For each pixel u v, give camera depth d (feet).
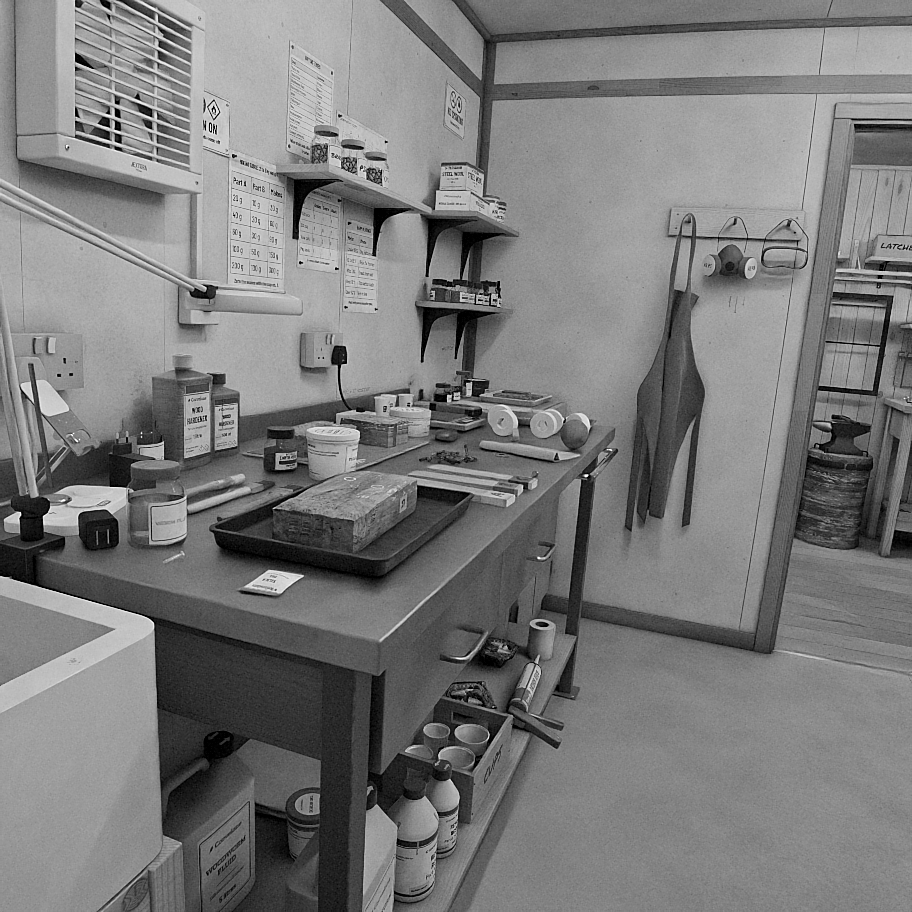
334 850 2.519
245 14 4.617
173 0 3.669
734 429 8.664
